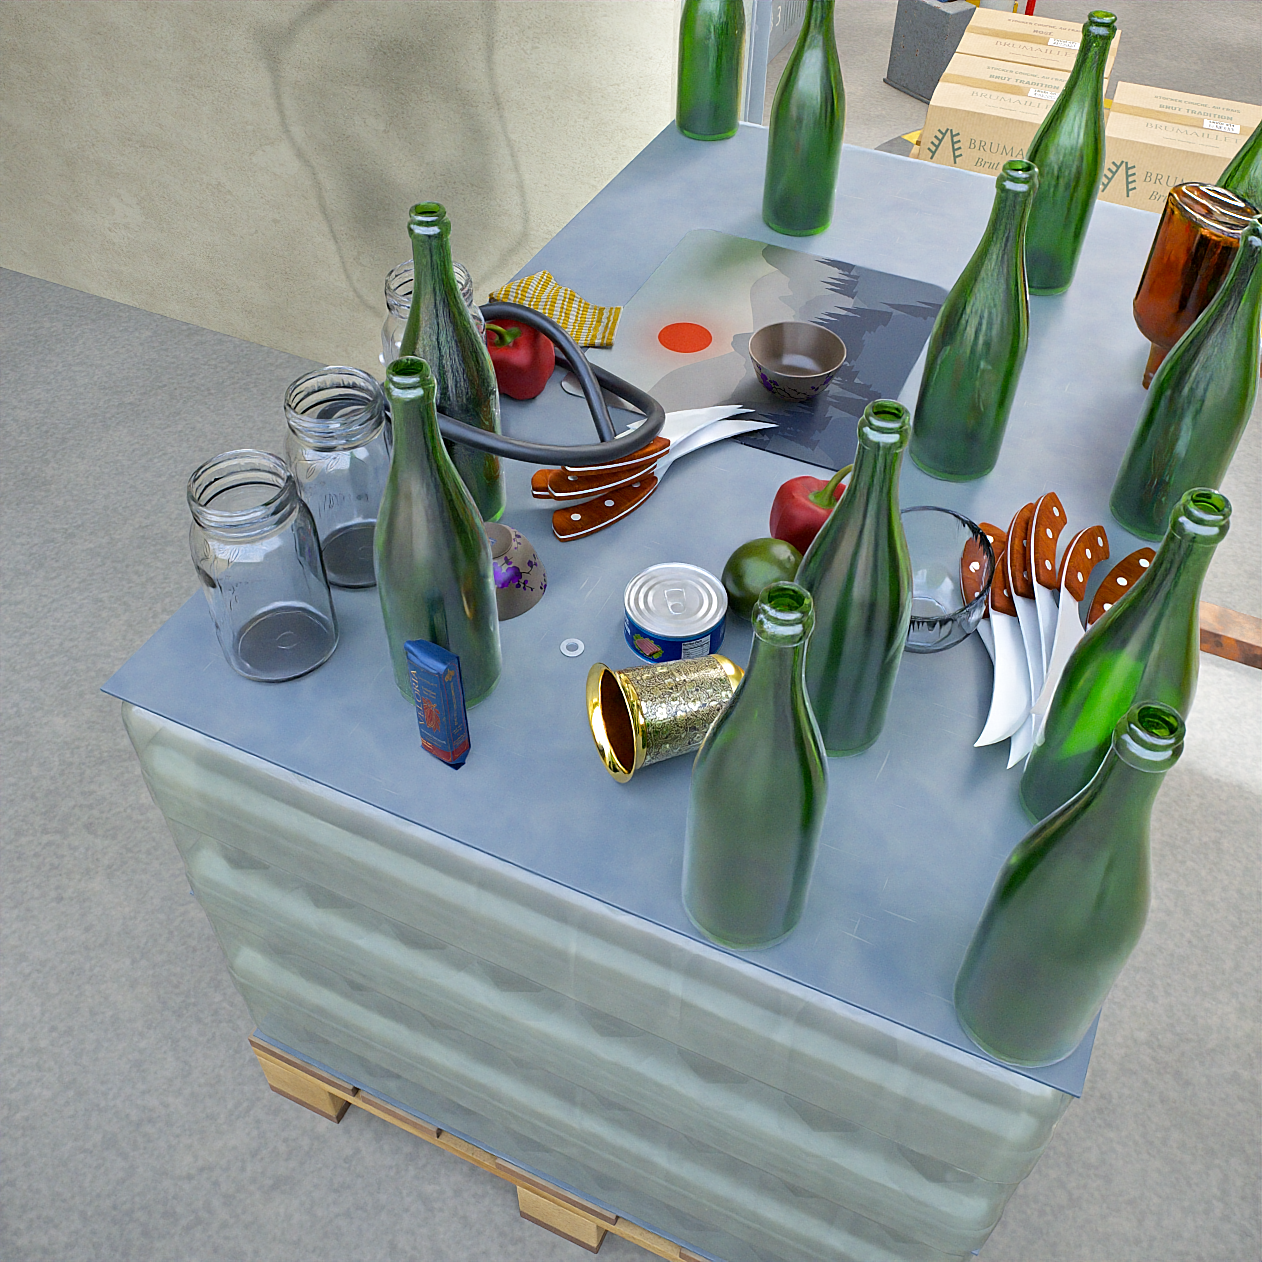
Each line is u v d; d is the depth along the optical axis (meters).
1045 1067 0.817
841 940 0.879
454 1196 1.489
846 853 0.929
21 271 2.875
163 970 1.685
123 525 2.292
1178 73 3.725
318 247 2.430
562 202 2.123
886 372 1.339
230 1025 1.633
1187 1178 1.511
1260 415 2.564
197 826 1.845
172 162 2.446
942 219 1.571
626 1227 1.351
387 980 1.186
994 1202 1.490
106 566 2.218
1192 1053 1.621
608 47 1.902
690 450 1.223
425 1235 1.458
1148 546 1.162
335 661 1.052
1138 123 2.558
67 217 2.684
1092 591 1.120
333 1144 1.529
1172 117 2.580
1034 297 1.451
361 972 1.192
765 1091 1.117
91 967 1.686
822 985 0.856
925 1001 0.848
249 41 2.177
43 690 2.019
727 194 1.607
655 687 0.934
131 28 2.269
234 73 2.237
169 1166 1.507
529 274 1.469
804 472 1.228
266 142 2.312
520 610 1.089
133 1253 1.438
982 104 2.605
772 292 1.444
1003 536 1.144
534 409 1.292
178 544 2.259
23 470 2.395
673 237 1.531
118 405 2.538
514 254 2.239
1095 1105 1.573
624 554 1.145
